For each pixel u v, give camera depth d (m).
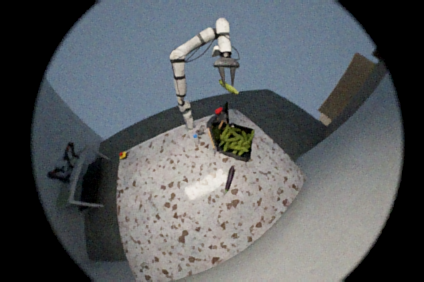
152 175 0.599
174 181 0.586
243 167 0.668
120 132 2.116
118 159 1.487
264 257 0.230
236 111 1.176
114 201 0.906
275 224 0.455
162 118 2.459
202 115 2.491
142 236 0.304
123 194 0.459
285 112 2.870
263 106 3.006
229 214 0.458
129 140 1.885
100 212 0.665
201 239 0.355
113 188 1.053
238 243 0.337
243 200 0.513
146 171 0.615
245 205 0.491
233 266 0.252
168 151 0.752
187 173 0.632
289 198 0.485
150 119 2.465
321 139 2.000
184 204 0.490
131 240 0.260
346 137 0.417
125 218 0.348
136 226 0.337
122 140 1.884
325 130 2.365
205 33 0.246
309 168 0.794
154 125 2.252
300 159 1.377
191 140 0.837
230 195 0.537
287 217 0.434
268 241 0.335
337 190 0.236
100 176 1.127
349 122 0.455
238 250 0.308
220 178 0.614
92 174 0.860
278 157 0.718
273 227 0.438
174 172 0.631
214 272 0.237
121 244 0.476
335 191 0.246
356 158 0.204
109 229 0.551
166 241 0.320
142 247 0.253
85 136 1.161
